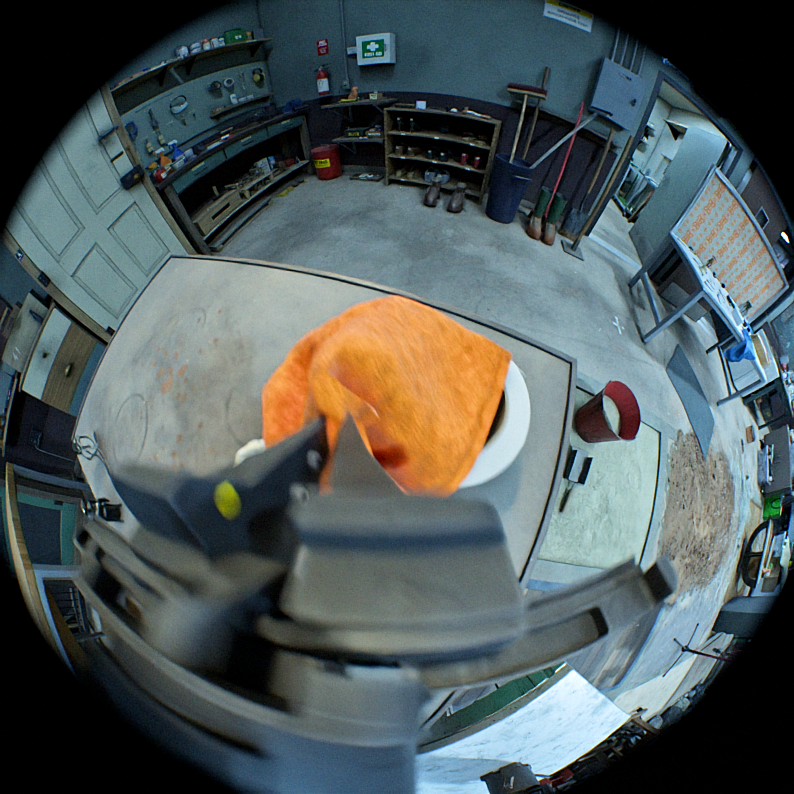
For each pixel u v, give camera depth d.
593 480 0.991
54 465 0.560
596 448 1.040
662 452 0.986
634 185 2.050
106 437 0.193
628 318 1.341
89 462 0.176
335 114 1.361
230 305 0.258
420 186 1.856
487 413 0.155
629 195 2.305
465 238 1.533
